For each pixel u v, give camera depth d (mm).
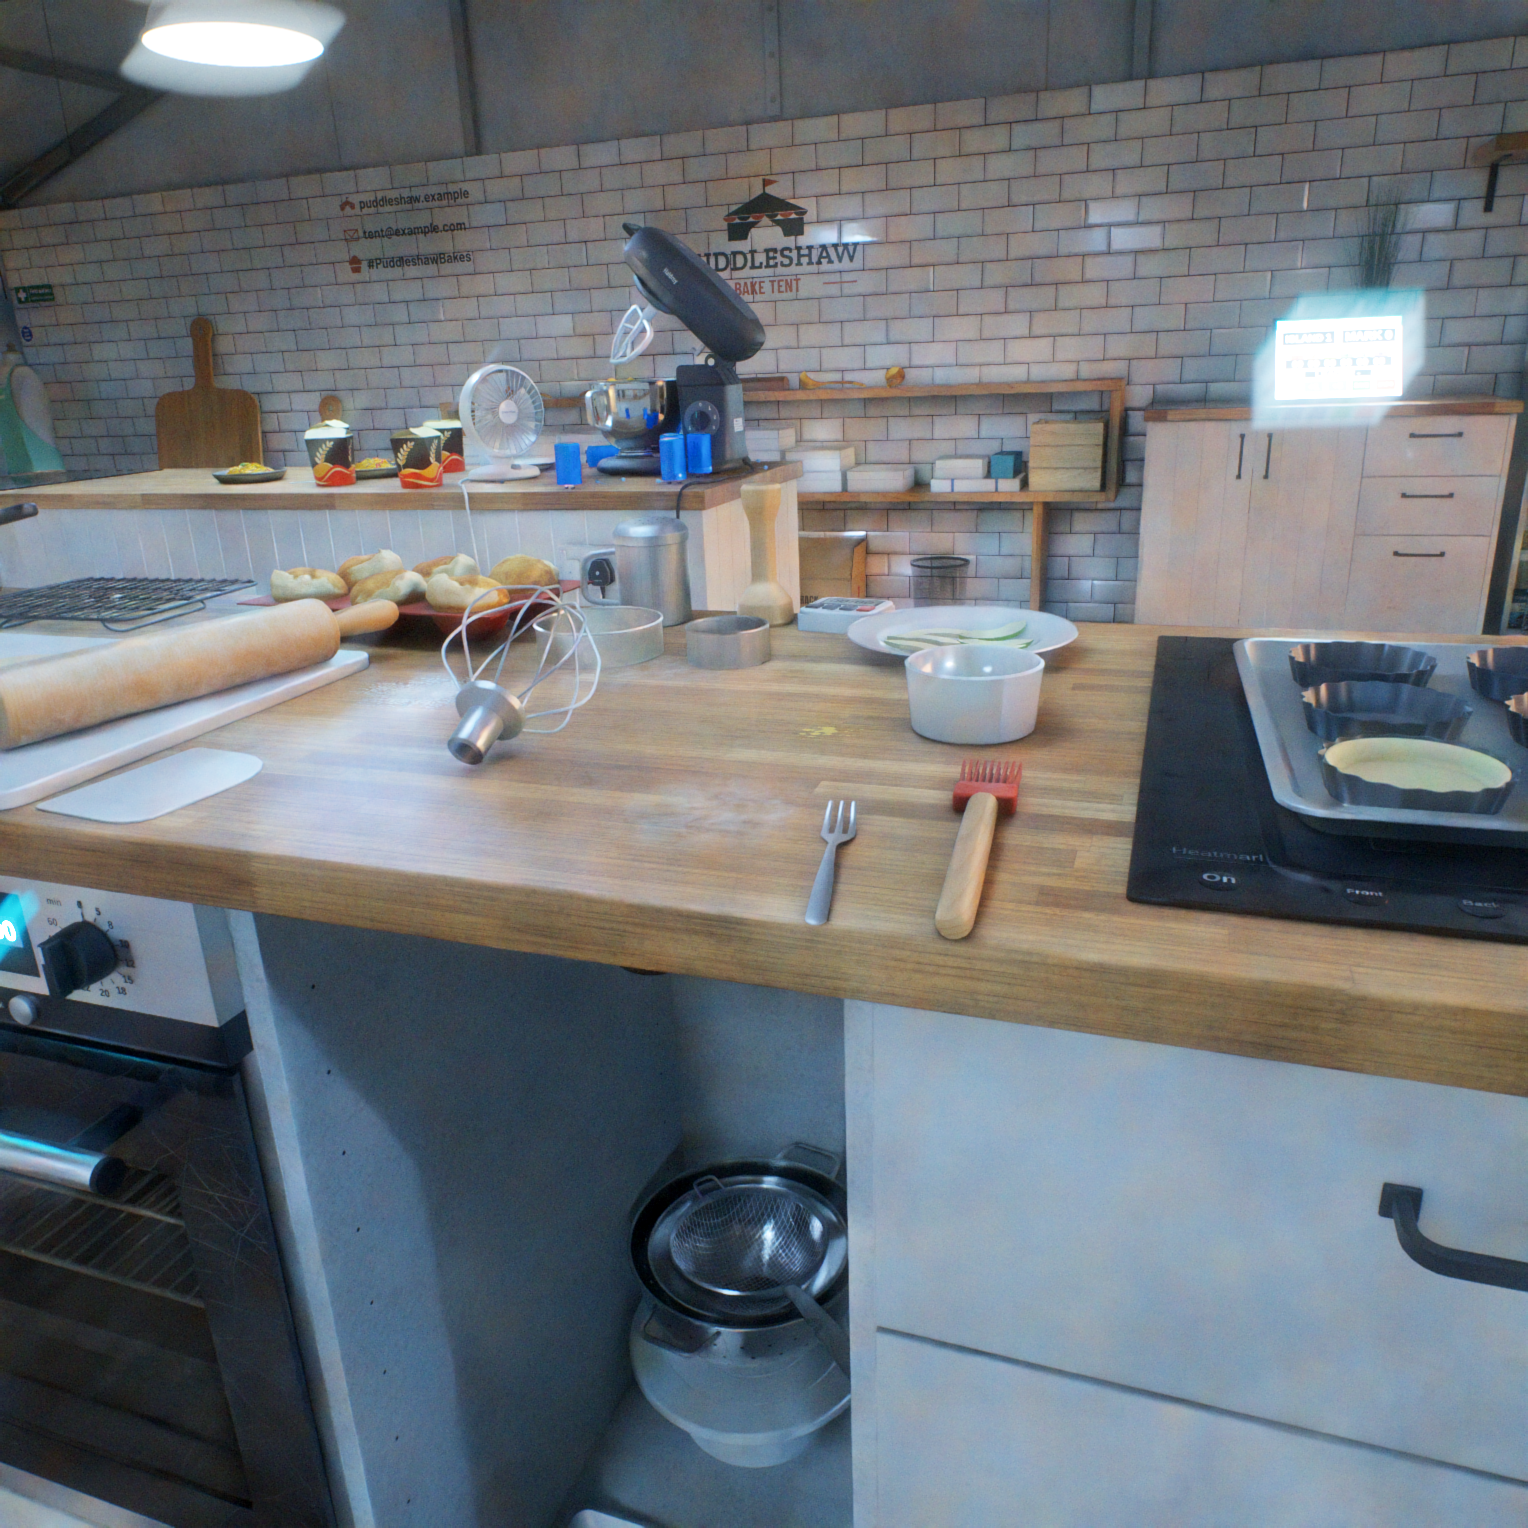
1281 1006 462
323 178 5645
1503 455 3888
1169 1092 507
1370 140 4212
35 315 6498
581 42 5201
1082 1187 537
